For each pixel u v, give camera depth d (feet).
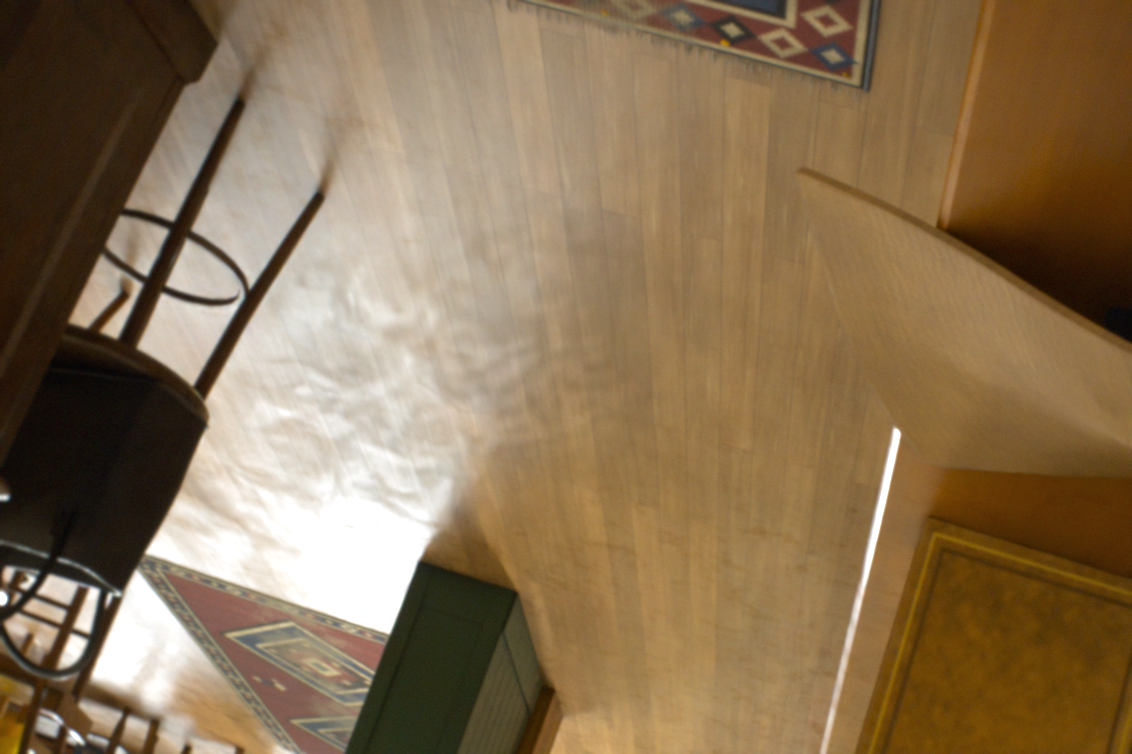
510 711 17.288
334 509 15.615
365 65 9.032
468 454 13.417
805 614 14.190
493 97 8.938
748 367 10.707
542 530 14.383
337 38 8.882
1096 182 2.408
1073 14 2.120
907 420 3.189
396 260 10.912
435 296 11.191
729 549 13.453
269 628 20.176
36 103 8.117
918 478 3.423
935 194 8.473
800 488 12.042
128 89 8.710
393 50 8.827
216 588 19.360
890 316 2.925
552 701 18.568
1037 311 2.531
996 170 2.461
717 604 14.633
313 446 14.351
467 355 11.832
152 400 9.275
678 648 16.007
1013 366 2.758
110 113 8.622
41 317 8.483
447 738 15.535
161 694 26.153
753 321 10.179
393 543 15.932
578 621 16.232
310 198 10.533
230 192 10.787
